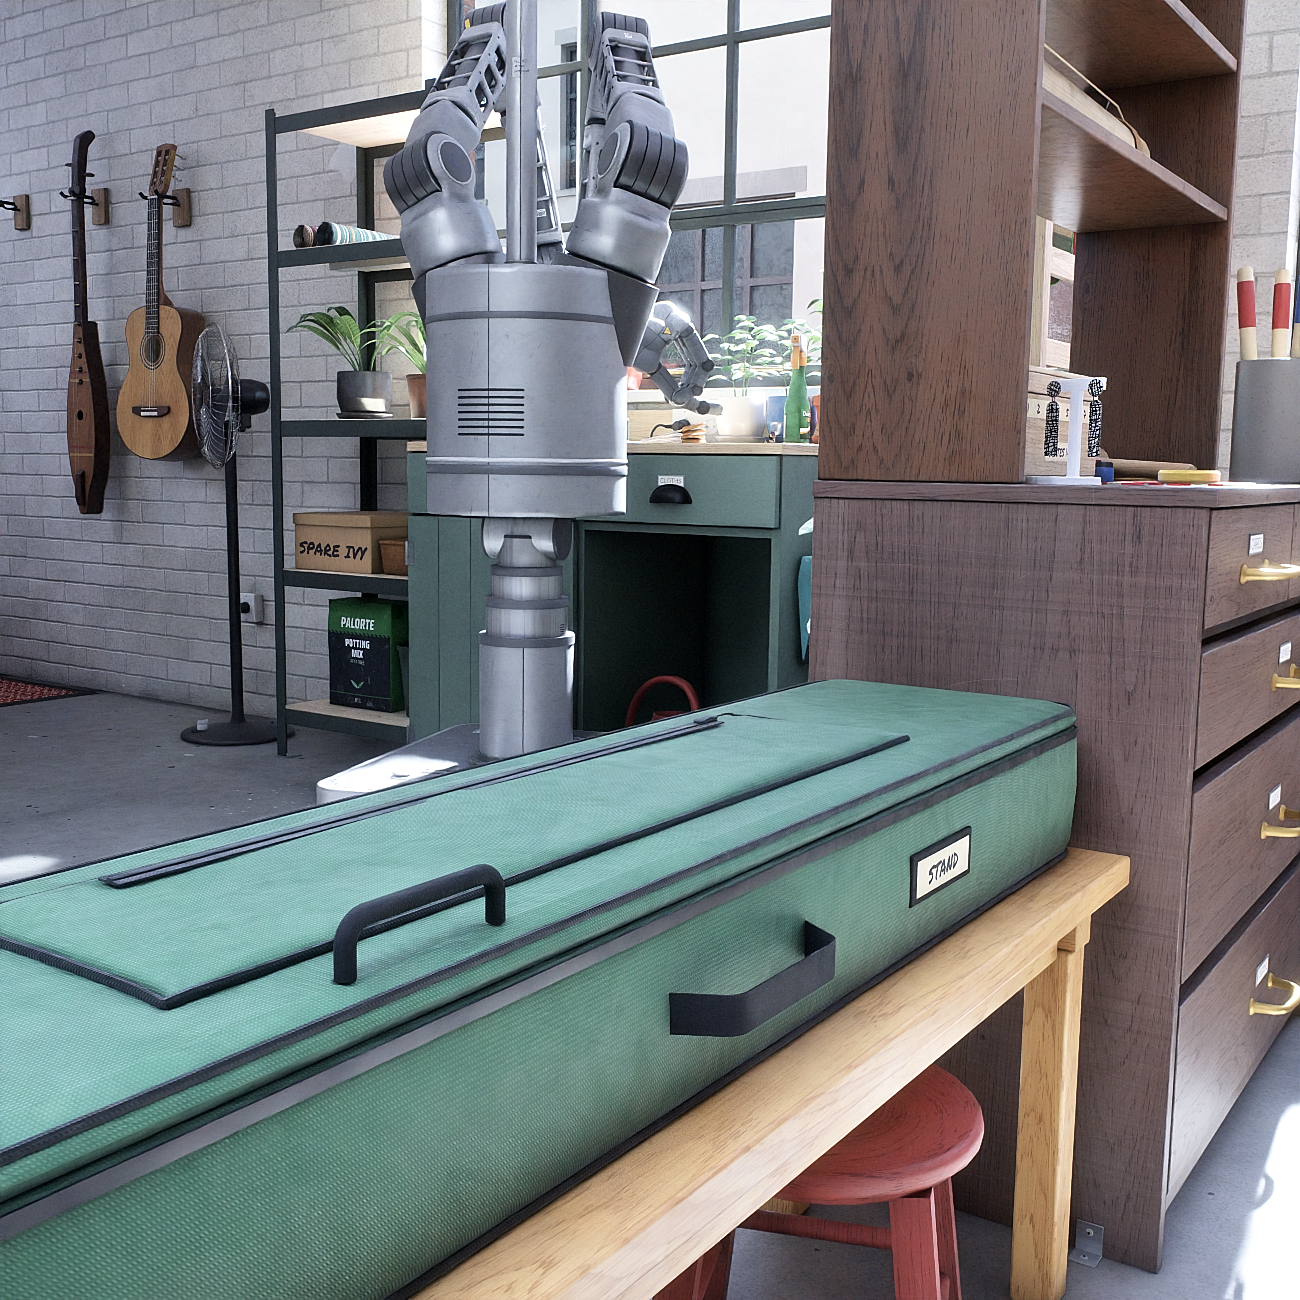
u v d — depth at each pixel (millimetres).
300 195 4236
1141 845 1427
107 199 4740
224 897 710
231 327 4463
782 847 895
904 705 1359
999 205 1443
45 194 4936
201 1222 535
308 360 4284
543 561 2489
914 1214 1108
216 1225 541
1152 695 1406
